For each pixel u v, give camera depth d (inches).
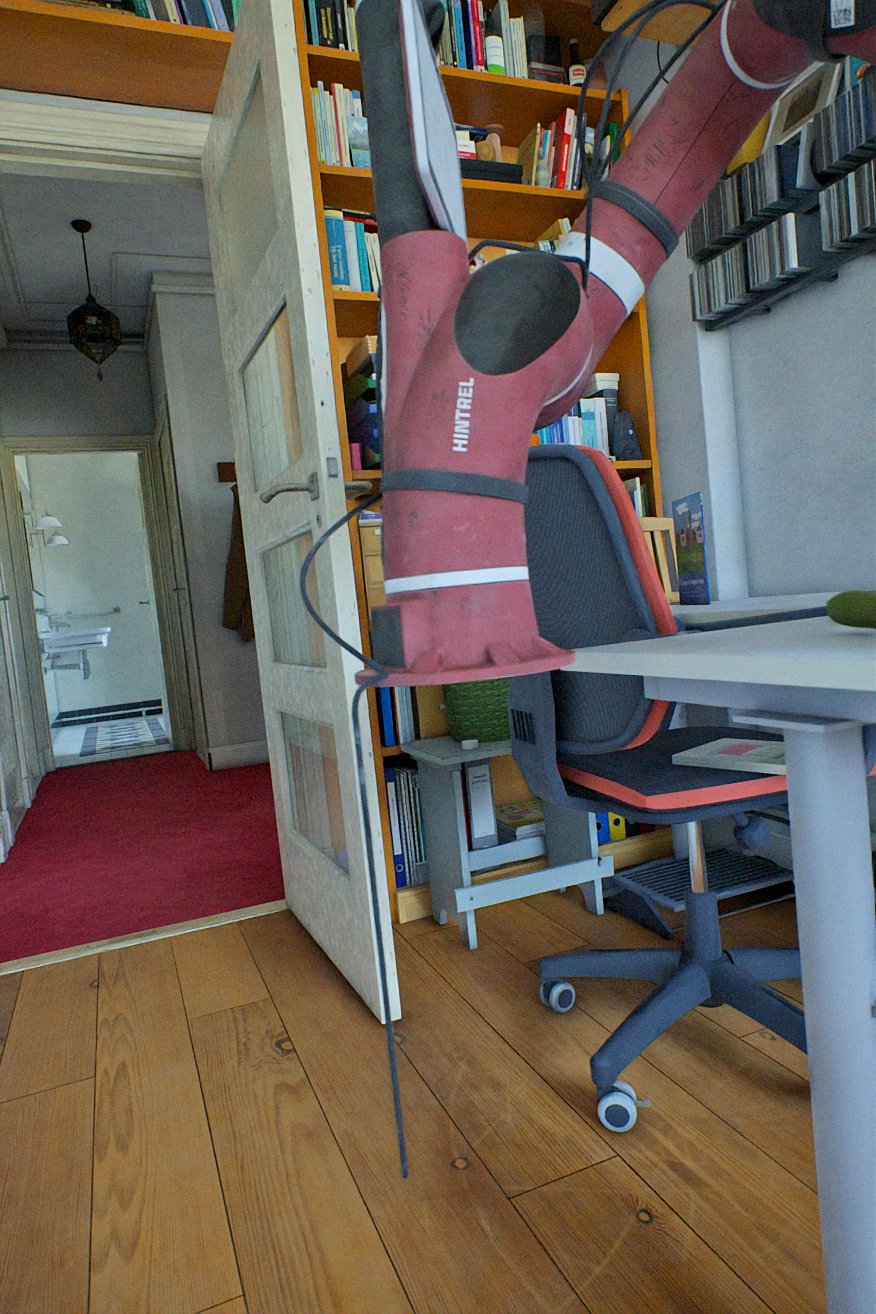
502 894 76.08
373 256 84.72
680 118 33.94
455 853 76.30
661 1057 55.50
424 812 82.99
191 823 136.81
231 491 185.95
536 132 89.49
